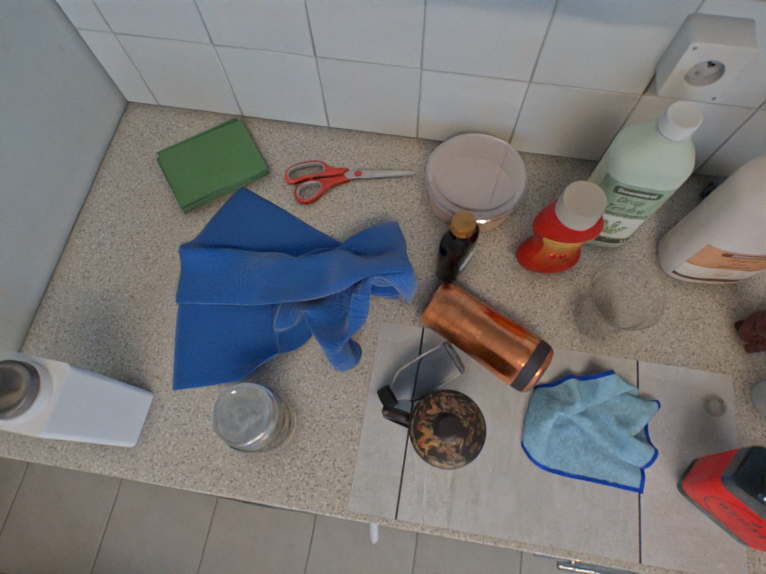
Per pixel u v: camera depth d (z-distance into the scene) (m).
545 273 0.731
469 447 0.535
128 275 0.754
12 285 0.688
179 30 0.700
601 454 0.649
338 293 0.699
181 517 1.455
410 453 0.657
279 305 0.703
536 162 0.818
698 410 0.673
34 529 1.447
